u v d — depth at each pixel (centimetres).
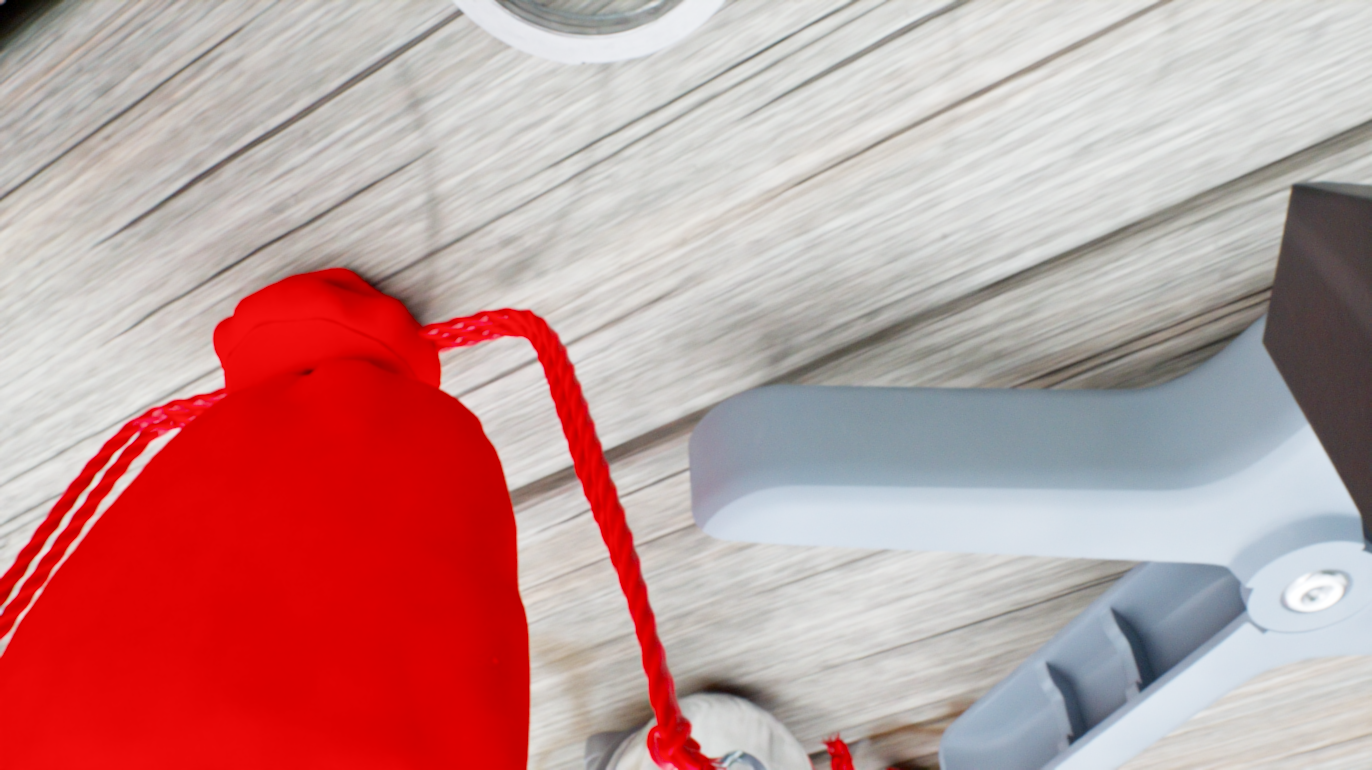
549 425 23.1
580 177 19.1
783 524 19.3
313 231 19.9
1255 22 17.1
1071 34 17.3
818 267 20.3
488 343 21.6
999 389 20.7
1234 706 29.6
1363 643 22.1
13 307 21.2
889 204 19.4
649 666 14.3
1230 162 18.7
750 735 28.0
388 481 16.7
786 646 28.1
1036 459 19.4
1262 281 20.3
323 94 18.2
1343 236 6.2
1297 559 19.7
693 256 20.1
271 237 20.0
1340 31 17.1
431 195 19.4
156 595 16.0
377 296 20.4
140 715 14.7
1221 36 17.2
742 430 19.8
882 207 19.4
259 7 17.2
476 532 16.3
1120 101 18.0
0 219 19.9
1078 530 19.7
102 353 21.9
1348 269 6.2
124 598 16.2
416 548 15.8
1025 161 18.8
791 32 17.3
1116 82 17.8
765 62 17.7
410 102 18.2
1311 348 6.7
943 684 29.1
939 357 21.7
